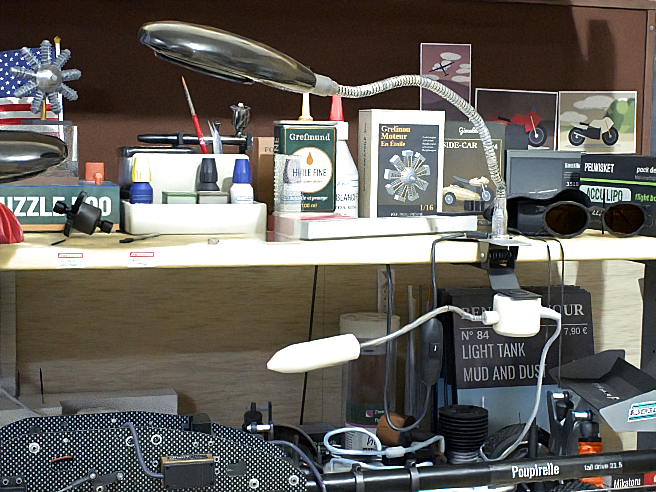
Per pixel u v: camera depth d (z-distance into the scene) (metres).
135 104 1.466
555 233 1.219
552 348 1.577
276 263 1.094
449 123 1.359
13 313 1.443
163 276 1.507
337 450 1.280
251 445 0.978
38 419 0.932
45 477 0.887
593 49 1.646
